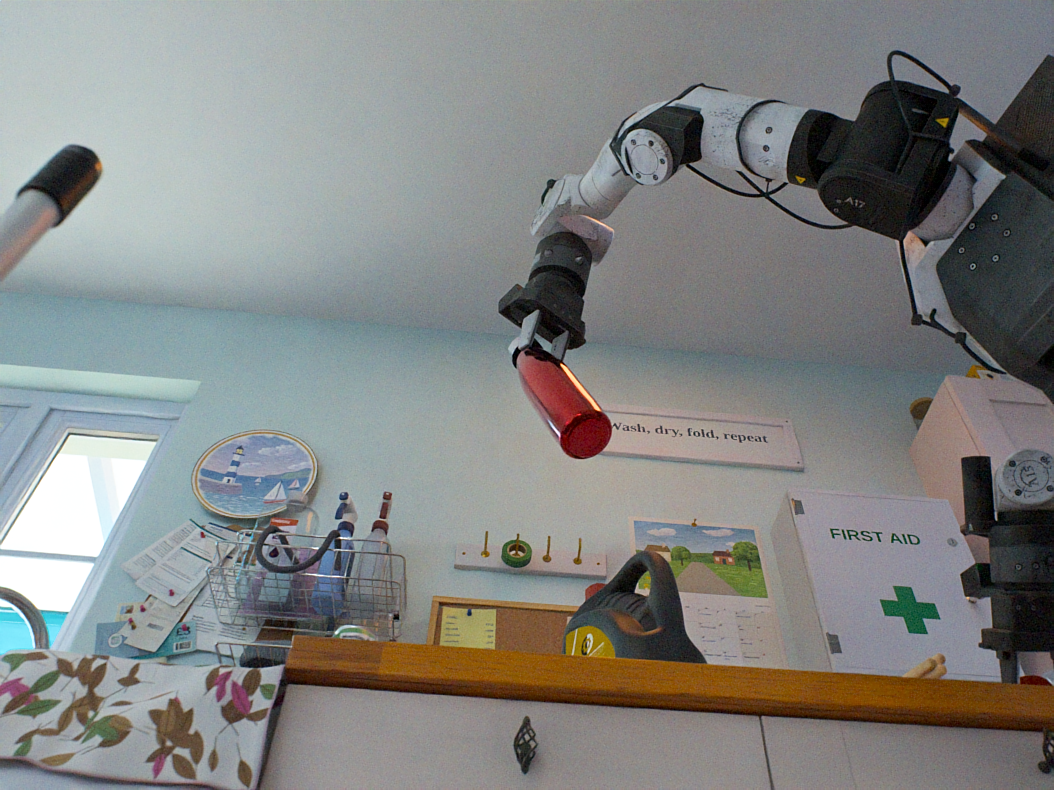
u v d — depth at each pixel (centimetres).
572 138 210.2
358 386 224.6
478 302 240.9
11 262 51.4
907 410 239.3
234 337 234.9
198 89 203.6
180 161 215.3
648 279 235.3
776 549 194.4
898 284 234.9
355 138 211.0
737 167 110.7
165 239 229.5
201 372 222.8
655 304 240.4
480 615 174.2
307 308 242.9
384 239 228.7
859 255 229.5
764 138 105.7
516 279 235.9
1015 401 205.0
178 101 205.5
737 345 248.8
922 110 100.9
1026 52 195.1
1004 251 93.5
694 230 225.6
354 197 221.0
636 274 234.3
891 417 236.3
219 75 201.5
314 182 218.5
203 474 193.5
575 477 207.5
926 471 215.7
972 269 96.7
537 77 200.9
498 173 216.3
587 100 204.2
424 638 170.2
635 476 209.7
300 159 214.6
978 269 96.1
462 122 208.0
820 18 191.4
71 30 195.2
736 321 243.6
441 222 225.2
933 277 102.2
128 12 192.6
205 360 226.5
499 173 216.3
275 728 87.3
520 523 194.9
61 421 218.1
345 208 223.0
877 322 243.0
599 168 124.6
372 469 203.0
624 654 104.4
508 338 246.4
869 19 191.3
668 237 227.0
